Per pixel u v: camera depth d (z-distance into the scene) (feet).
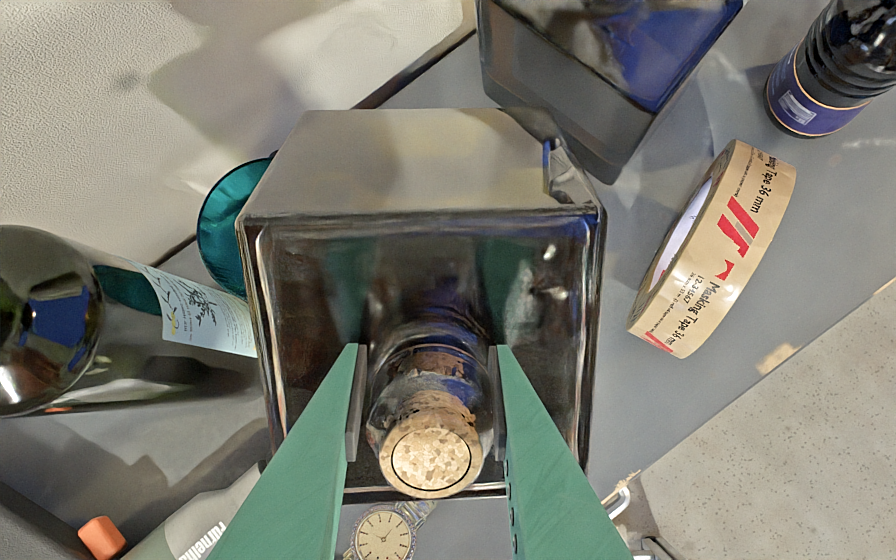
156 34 1.196
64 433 1.713
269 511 0.448
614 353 1.697
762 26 1.780
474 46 1.797
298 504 0.454
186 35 1.240
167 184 1.583
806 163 1.738
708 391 1.681
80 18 1.079
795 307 1.698
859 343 4.662
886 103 1.749
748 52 1.774
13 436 1.716
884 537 4.522
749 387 1.682
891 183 1.726
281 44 1.424
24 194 1.326
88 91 1.209
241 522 0.440
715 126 1.755
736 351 1.690
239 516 0.444
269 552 0.422
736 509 4.562
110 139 1.342
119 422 1.712
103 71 1.192
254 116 1.574
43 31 1.059
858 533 4.528
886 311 4.681
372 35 1.608
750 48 1.775
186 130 1.462
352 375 0.570
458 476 0.550
